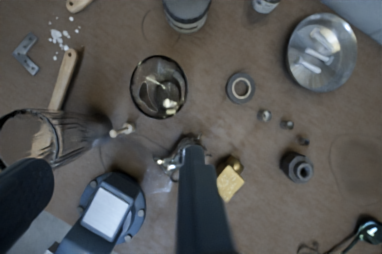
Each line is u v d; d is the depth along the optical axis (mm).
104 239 363
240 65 441
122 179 401
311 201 463
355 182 465
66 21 423
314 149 457
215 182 79
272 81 446
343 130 458
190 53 436
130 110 437
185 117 442
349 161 462
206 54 437
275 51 443
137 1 426
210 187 76
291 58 433
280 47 443
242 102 427
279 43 442
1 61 422
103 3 424
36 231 1321
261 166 455
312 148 457
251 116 448
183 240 55
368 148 462
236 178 396
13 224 93
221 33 436
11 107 427
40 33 422
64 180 439
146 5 427
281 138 453
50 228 1324
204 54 437
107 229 355
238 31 438
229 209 457
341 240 471
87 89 431
